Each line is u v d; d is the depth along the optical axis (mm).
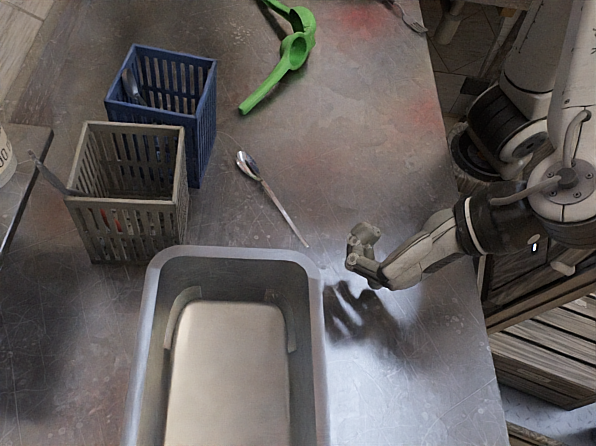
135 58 609
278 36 858
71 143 669
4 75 620
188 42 817
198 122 553
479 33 1794
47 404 486
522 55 739
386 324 583
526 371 1198
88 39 788
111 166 656
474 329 595
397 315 591
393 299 603
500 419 539
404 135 764
